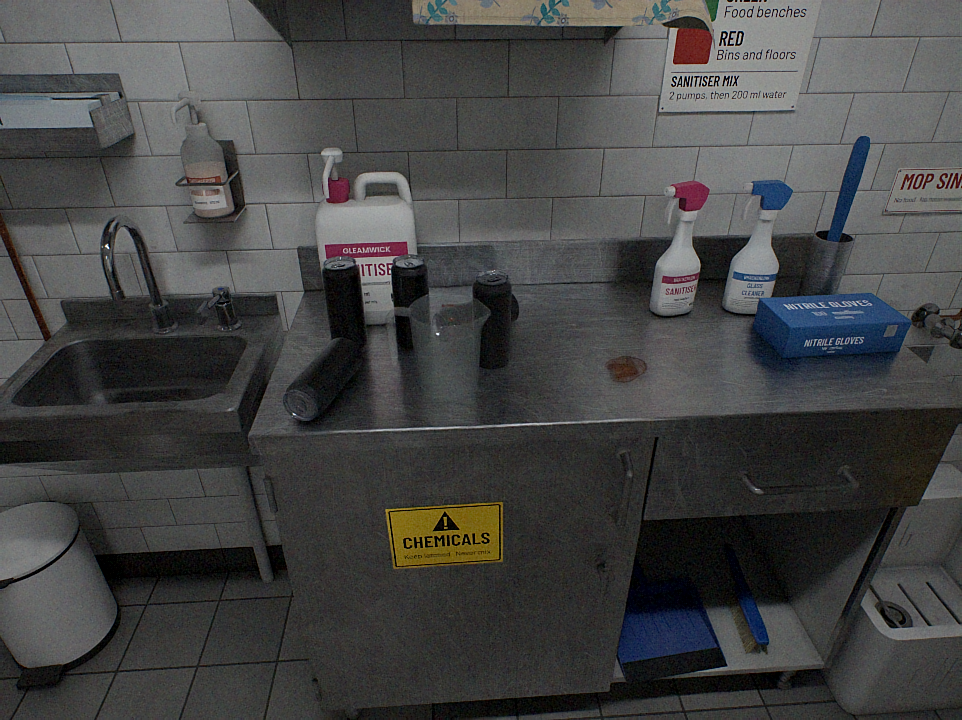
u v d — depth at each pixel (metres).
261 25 1.146
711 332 1.241
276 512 1.068
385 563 1.152
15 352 1.454
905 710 1.516
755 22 1.190
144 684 1.584
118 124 1.156
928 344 1.619
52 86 1.161
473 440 1.001
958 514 1.754
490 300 1.043
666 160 1.325
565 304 1.344
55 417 1.103
